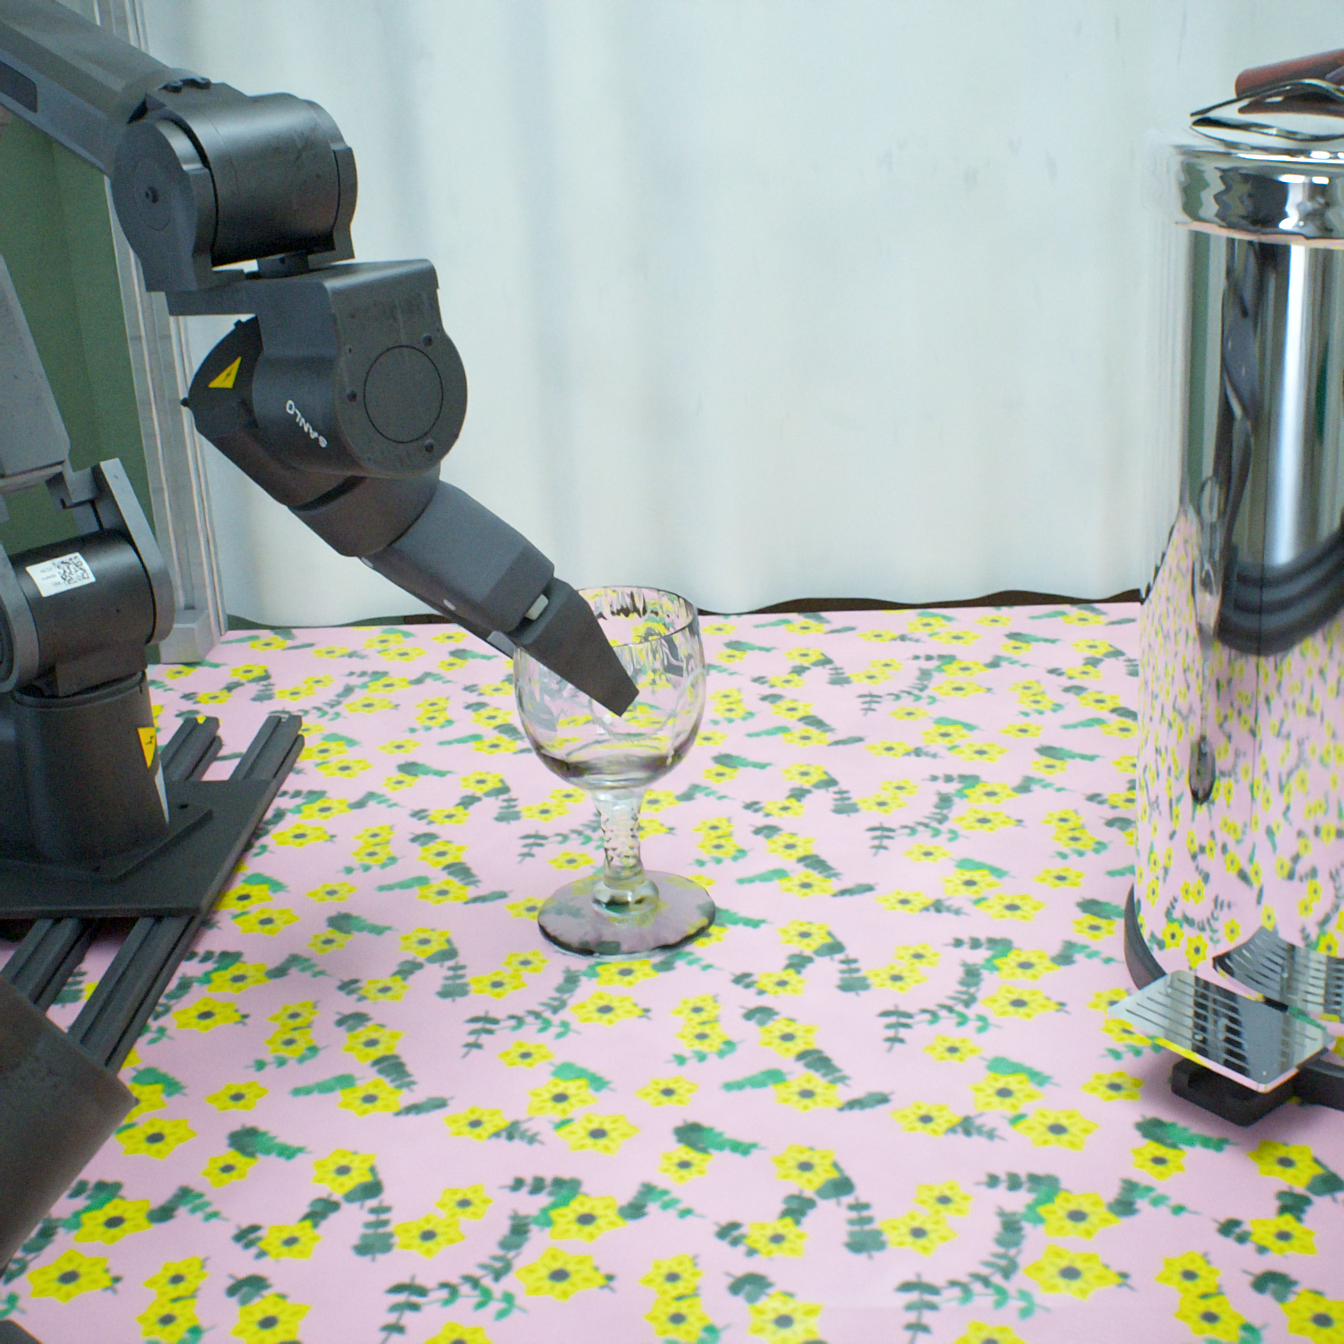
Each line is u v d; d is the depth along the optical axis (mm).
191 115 718
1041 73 1219
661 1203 737
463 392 726
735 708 1173
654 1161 762
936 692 1179
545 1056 835
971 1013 847
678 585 1347
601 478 1311
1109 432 1278
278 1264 717
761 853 997
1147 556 809
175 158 709
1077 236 1241
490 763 1119
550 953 915
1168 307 755
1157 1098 781
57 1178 506
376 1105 808
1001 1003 853
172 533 1298
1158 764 815
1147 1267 688
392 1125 794
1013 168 1245
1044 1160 748
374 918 957
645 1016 860
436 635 1319
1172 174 730
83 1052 504
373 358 698
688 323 1274
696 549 1326
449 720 1181
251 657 1300
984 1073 804
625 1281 697
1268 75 793
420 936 937
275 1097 818
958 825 1014
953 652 1237
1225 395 726
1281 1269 683
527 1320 681
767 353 1284
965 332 1269
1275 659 735
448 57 1226
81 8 1191
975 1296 679
